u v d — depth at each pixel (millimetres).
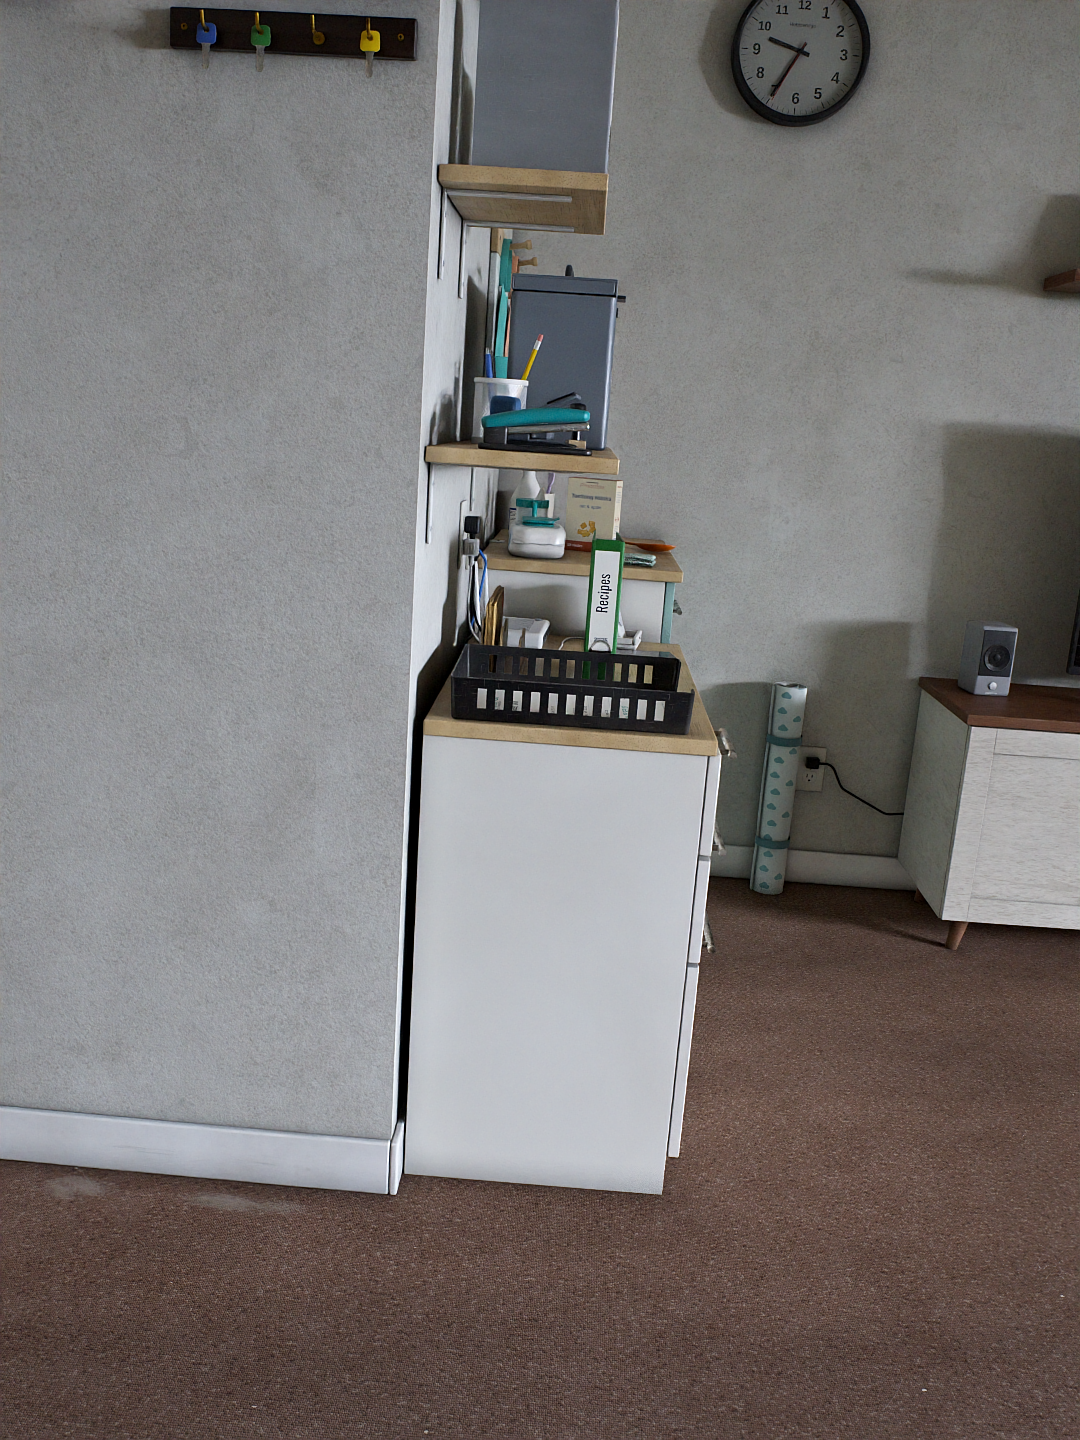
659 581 2335
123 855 1676
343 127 1447
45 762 1649
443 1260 1642
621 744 1652
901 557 2940
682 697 1650
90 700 1626
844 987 2549
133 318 1508
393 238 1474
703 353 2848
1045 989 2600
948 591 2955
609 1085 1777
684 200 2771
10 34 1436
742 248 2791
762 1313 1580
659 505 2934
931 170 2735
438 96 1457
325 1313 1529
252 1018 1726
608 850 1692
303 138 1452
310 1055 1736
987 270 2780
